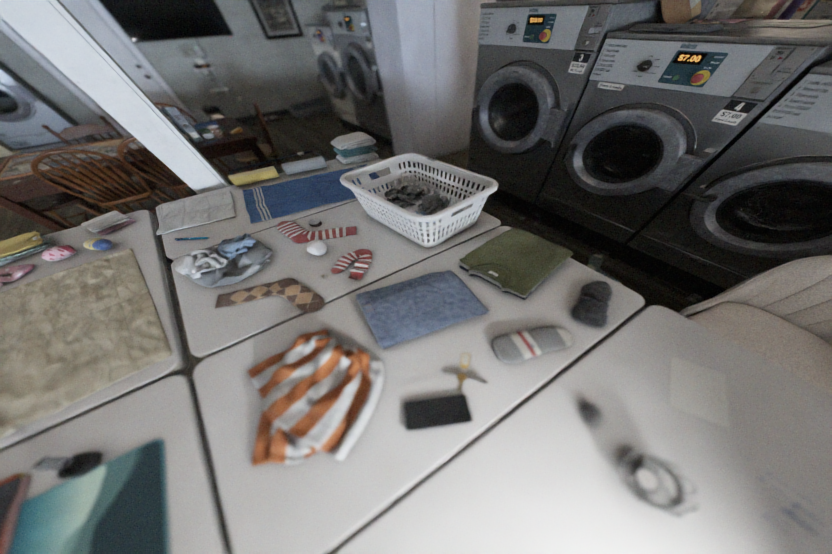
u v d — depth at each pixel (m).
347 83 3.209
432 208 1.018
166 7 3.464
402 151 3.368
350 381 0.661
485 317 0.816
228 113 4.674
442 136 3.233
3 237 2.531
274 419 0.603
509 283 0.846
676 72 1.137
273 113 5.022
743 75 1.012
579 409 0.625
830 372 0.969
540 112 1.631
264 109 4.904
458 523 0.497
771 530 0.475
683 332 0.755
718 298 1.133
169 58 3.855
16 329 0.844
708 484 0.523
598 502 0.510
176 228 1.203
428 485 0.538
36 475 0.574
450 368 0.707
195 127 2.497
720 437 0.576
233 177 1.422
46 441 0.620
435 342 0.762
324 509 0.518
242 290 0.924
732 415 0.605
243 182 1.449
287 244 1.105
